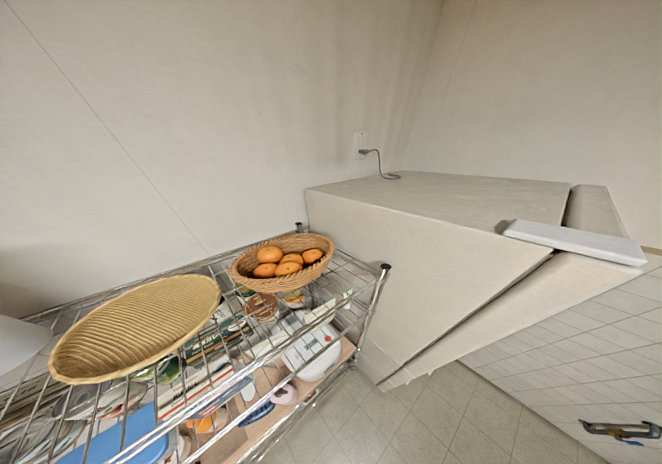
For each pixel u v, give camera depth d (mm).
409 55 570
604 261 190
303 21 367
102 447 286
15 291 326
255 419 655
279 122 443
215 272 568
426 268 366
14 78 226
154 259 439
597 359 722
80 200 315
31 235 302
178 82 310
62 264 345
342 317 952
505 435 1000
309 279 385
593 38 414
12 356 257
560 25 434
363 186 554
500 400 1135
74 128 272
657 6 355
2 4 201
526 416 1066
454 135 687
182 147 359
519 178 619
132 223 376
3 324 257
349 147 626
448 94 640
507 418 1061
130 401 359
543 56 471
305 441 1003
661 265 503
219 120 371
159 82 297
